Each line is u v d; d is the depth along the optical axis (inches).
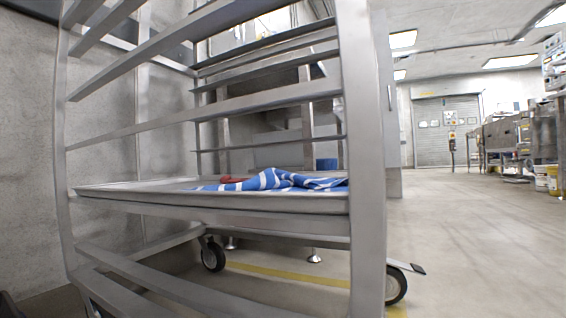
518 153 83.76
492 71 224.95
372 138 5.75
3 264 15.54
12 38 16.36
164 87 33.98
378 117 5.65
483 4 116.54
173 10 35.28
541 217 41.33
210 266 33.59
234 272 33.37
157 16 32.37
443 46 178.00
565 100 65.27
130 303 13.90
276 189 14.42
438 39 166.79
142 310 13.19
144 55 13.27
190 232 31.39
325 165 74.96
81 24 19.84
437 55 196.64
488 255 29.44
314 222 7.61
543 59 65.44
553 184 58.04
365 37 5.67
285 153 46.32
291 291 27.29
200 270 34.34
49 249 19.32
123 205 13.46
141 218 29.60
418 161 270.98
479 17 130.43
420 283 25.67
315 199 8.11
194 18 9.95
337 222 7.24
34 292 17.43
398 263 22.26
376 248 5.79
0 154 16.00
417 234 43.28
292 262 35.92
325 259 36.12
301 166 44.84
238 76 29.96
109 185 22.73
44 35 18.88
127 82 28.31
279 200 8.83
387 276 22.28
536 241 30.55
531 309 16.91
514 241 32.27
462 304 20.09
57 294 19.14
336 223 7.25
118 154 27.15
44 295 18.05
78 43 17.12
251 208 9.68
